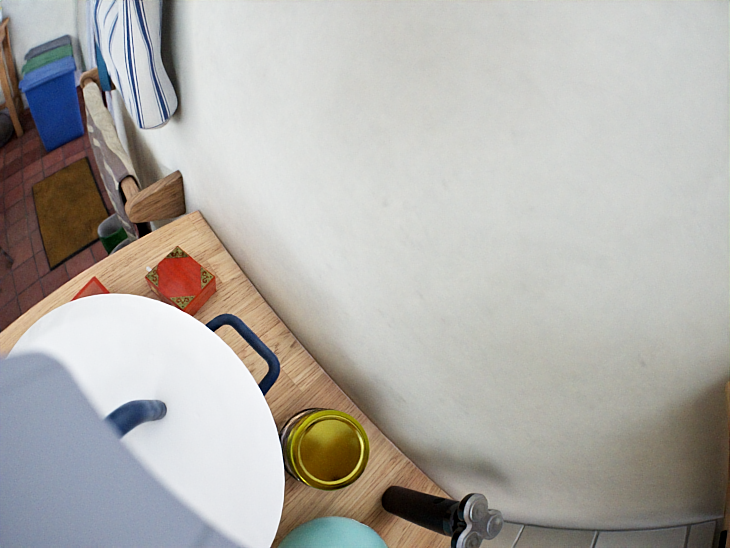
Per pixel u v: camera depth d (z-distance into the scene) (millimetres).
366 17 96
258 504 118
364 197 161
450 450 252
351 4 95
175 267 279
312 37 118
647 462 101
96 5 113
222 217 318
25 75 567
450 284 153
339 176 164
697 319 64
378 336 227
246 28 139
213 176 281
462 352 173
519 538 221
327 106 141
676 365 77
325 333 288
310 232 214
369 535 195
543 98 76
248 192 246
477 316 151
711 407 62
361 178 155
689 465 75
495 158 102
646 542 95
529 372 144
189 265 287
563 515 184
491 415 185
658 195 63
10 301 663
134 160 584
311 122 154
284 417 295
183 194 383
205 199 330
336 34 110
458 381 190
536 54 68
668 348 78
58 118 889
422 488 315
